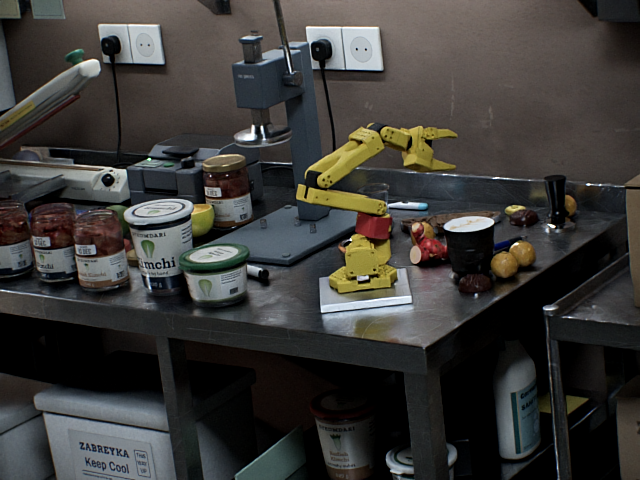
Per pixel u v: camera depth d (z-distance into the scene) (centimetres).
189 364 333.7
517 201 322.4
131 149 380.6
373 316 273.1
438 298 277.8
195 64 362.7
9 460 343.3
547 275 286.7
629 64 305.0
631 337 259.7
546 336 268.8
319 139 321.6
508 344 296.9
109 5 371.7
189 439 296.6
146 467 317.1
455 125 329.9
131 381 328.8
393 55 333.3
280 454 300.9
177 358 292.3
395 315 272.4
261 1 347.8
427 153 286.1
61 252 306.7
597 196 312.3
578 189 314.1
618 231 306.7
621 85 307.2
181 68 365.3
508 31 317.1
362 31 334.7
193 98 365.9
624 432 279.0
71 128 389.4
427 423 263.1
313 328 270.9
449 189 330.4
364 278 287.5
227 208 326.0
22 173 368.3
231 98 359.8
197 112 366.4
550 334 267.9
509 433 297.8
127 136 380.2
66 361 405.5
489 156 327.6
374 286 281.3
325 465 306.6
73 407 322.0
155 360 338.0
